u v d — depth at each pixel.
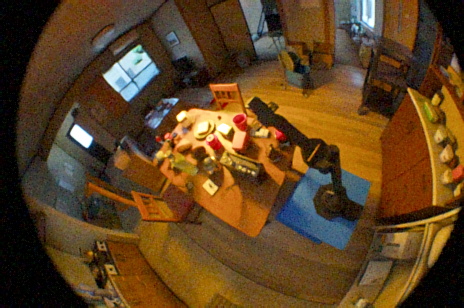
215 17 2.451
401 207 0.426
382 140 1.041
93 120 1.789
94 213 1.241
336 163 0.337
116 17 0.791
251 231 0.594
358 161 1.154
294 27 2.013
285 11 1.784
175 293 0.765
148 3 1.126
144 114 2.944
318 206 0.584
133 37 1.884
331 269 0.658
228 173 0.837
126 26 1.397
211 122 1.148
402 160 0.590
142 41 2.243
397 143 0.717
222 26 2.645
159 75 3.042
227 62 3.330
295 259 0.854
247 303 0.643
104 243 0.729
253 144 0.905
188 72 3.155
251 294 0.714
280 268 0.839
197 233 1.263
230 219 0.663
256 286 0.767
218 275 0.913
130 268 0.701
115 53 1.713
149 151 2.242
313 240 0.902
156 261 1.085
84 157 2.206
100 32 0.740
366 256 0.566
